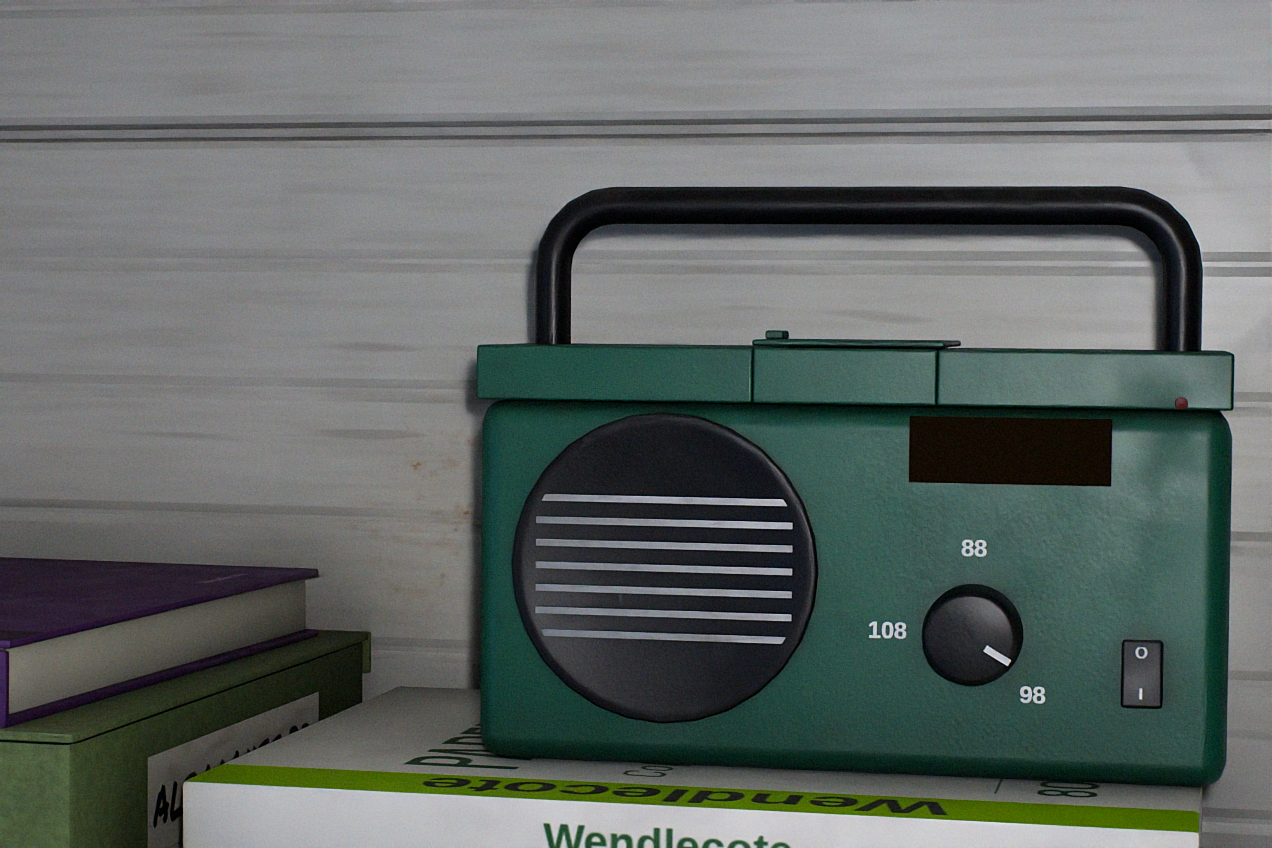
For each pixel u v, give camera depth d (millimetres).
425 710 919
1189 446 769
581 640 808
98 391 1036
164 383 1030
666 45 976
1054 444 777
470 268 998
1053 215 810
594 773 794
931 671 787
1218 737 773
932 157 955
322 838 768
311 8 1009
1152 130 941
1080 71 941
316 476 1015
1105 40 939
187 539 1029
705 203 830
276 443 1019
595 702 806
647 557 802
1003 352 779
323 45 1008
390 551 1009
